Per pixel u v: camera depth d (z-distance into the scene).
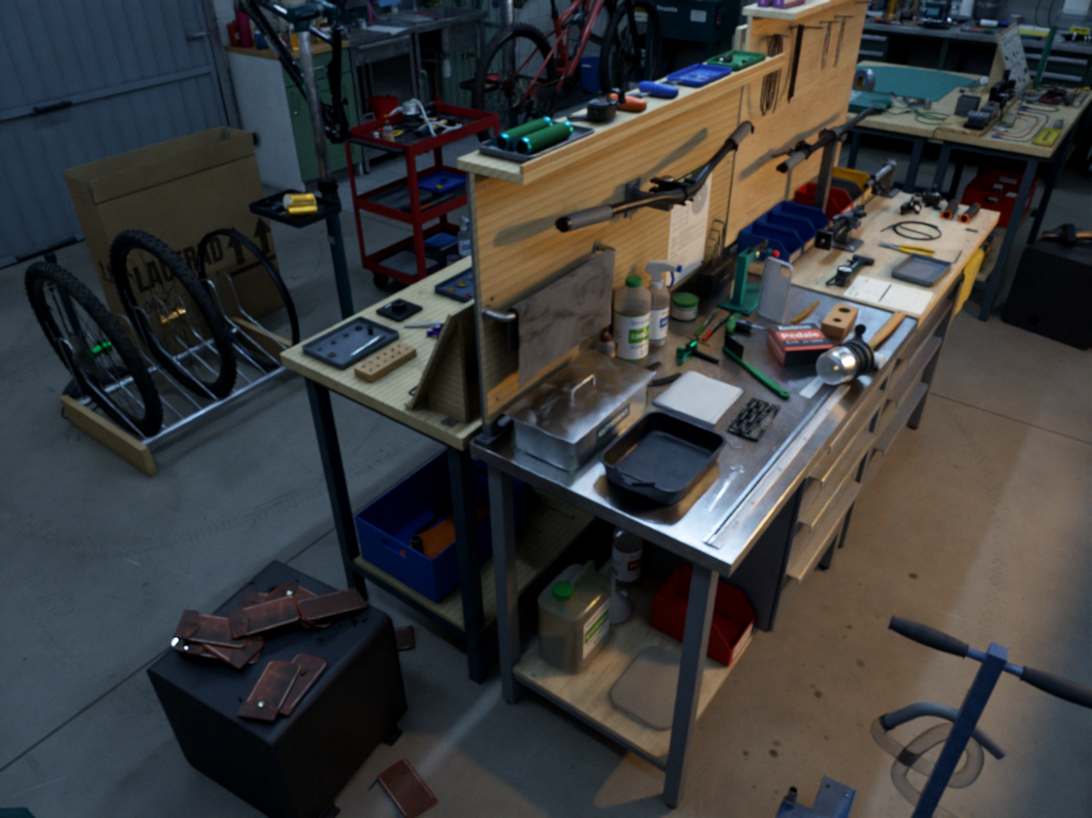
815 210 2.637
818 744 2.149
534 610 2.539
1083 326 3.736
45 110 4.503
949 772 1.575
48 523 2.887
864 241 2.598
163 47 4.986
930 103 3.987
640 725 2.011
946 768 1.574
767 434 1.762
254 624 1.944
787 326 2.057
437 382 1.795
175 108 5.176
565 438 1.613
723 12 6.495
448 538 2.456
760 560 2.126
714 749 2.142
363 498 2.982
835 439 1.877
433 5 6.463
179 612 2.545
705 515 1.553
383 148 3.681
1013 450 3.169
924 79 4.499
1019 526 2.819
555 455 1.662
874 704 2.246
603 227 1.818
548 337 1.662
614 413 1.723
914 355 2.383
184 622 1.907
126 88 4.870
